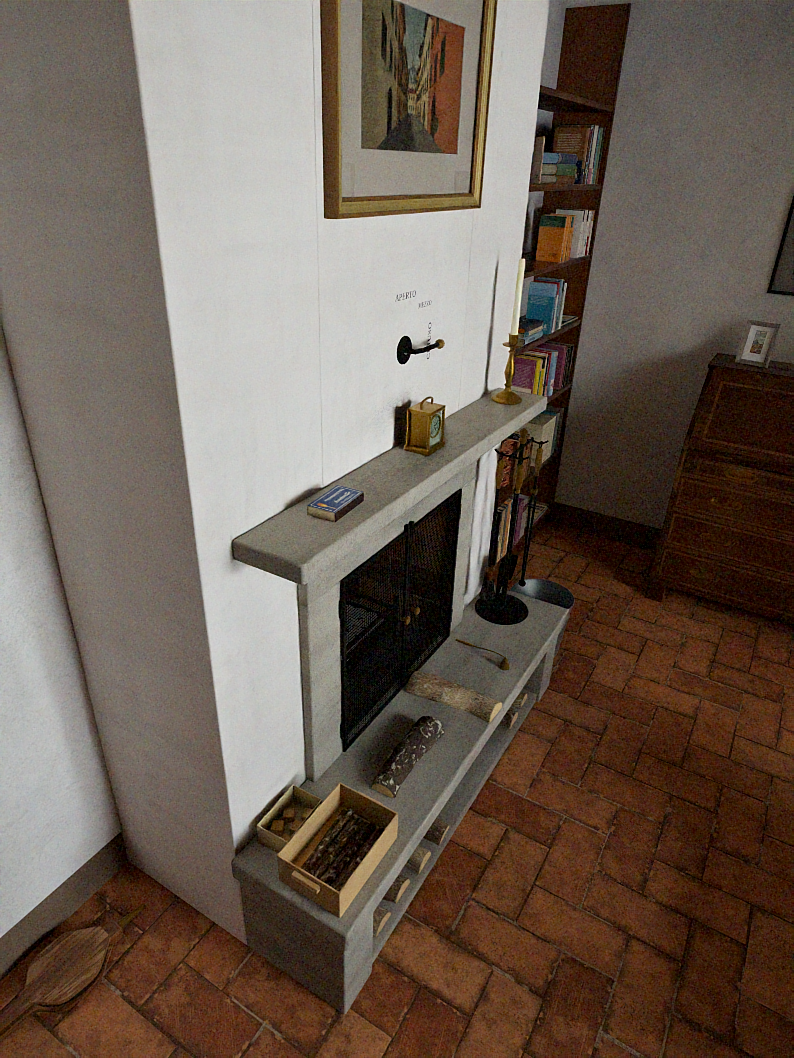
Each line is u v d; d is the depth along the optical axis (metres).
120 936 1.762
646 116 2.927
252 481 1.282
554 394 3.343
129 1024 1.595
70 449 1.289
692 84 2.801
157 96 0.903
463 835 2.072
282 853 1.514
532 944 1.787
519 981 1.706
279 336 1.238
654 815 2.157
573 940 1.799
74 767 1.691
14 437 1.330
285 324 1.243
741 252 2.940
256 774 1.577
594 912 1.869
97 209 1.005
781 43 2.609
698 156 2.886
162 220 0.961
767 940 1.814
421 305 1.647
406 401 1.712
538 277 3.075
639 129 2.958
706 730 2.493
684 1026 1.626
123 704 1.590
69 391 1.219
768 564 2.904
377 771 1.822
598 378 3.472
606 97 2.954
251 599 1.379
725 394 2.878
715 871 1.990
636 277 3.195
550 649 2.523
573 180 2.815
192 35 0.923
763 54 2.649
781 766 2.352
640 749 2.404
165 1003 1.637
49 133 0.995
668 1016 1.644
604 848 2.047
